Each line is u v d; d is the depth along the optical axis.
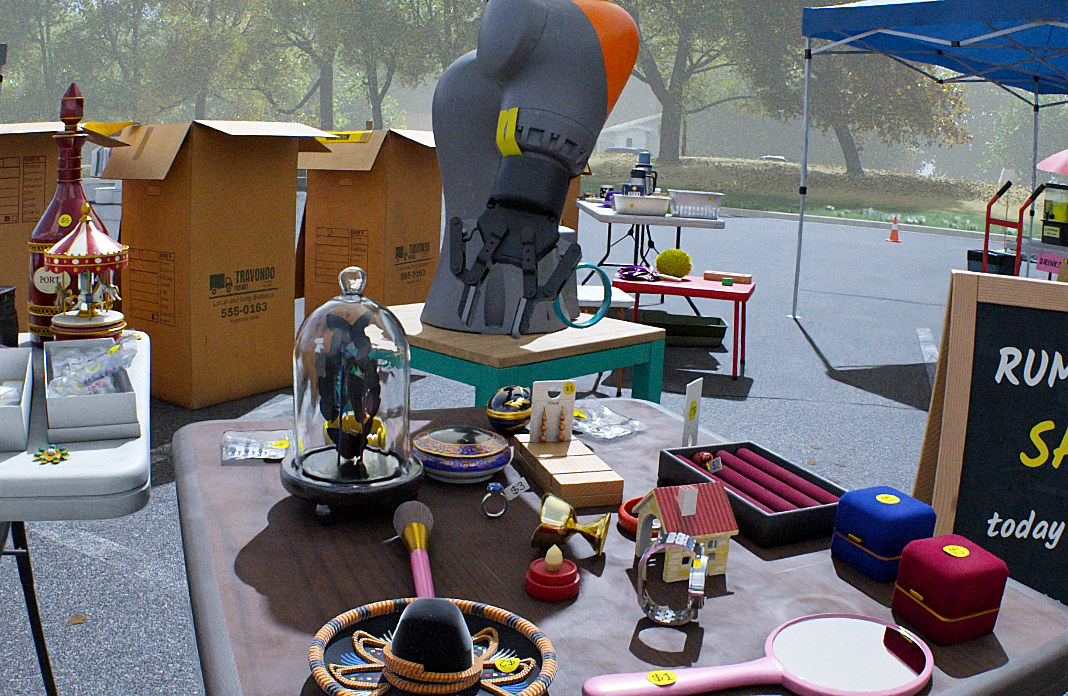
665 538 0.601
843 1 30.100
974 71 7.156
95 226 1.210
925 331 6.436
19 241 3.002
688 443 1.023
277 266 3.943
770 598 0.642
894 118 30.463
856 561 0.687
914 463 3.336
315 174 4.952
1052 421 1.463
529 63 0.899
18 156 2.939
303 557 0.678
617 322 1.562
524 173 0.903
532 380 1.306
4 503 0.768
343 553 0.692
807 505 0.772
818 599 0.639
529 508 0.812
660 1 31.767
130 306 3.779
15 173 2.943
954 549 0.586
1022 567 1.458
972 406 1.505
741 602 0.637
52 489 0.787
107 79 42.840
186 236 3.503
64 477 0.793
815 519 0.747
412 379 4.364
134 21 42.496
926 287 9.300
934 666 0.530
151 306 3.693
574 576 0.642
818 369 4.978
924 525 0.665
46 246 1.270
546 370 1.324
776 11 30.884
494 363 1.257
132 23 42.123
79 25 39.678
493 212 0.926
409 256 5.092
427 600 0.507
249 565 0.654
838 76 30.950
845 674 0.512
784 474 0.850
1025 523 1.463
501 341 1.357
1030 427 1.474
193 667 1.740
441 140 1.412
